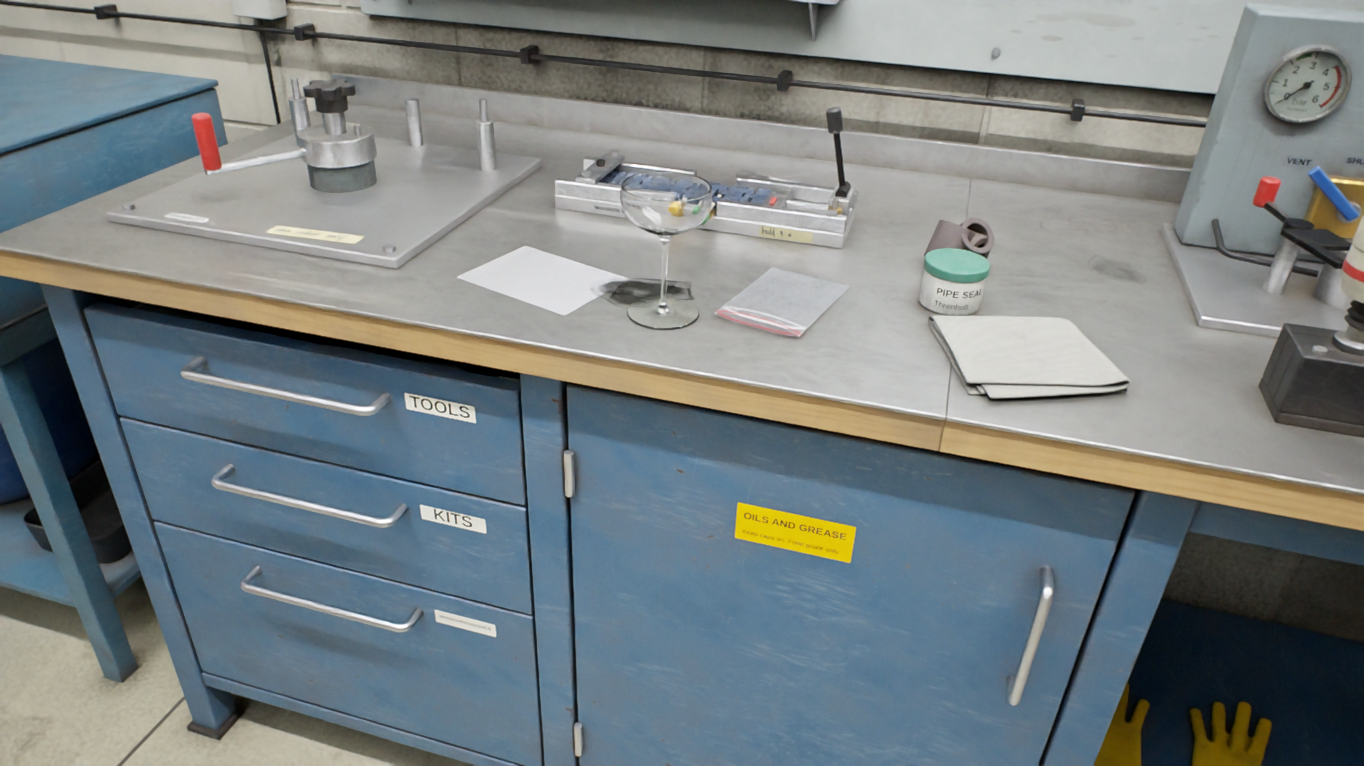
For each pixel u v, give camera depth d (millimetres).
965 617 1014
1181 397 909
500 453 1095
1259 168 1150
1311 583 1666
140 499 1338
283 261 1114
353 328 1028
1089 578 945
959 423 869
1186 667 1572
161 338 1167
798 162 1512
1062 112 1373
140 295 1099
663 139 1588
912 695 1093
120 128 1465
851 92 1484
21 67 1663
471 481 1132
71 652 1747
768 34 1457
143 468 1305
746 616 1108
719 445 998
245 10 1671
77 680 1691
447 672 1331
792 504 1008
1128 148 1407
